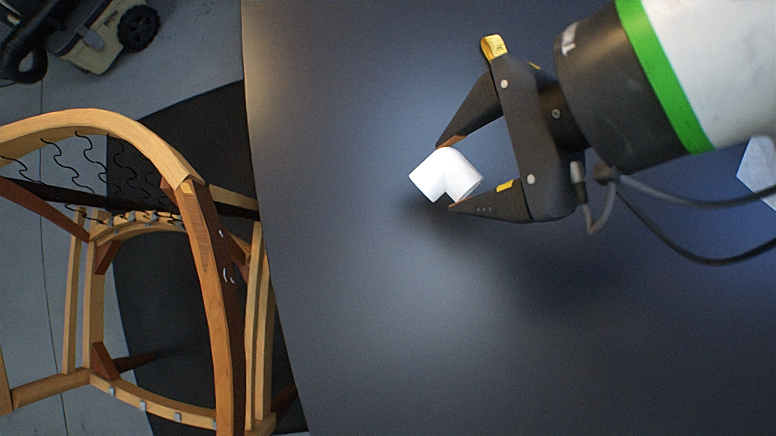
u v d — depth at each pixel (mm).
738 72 107
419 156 440
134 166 1200
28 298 1131
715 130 130
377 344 411
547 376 405
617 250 425
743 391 395
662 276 420
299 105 449
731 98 114
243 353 525
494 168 438
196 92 1243
